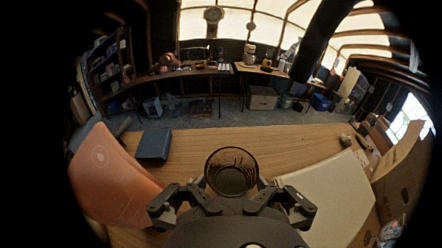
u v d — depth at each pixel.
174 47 1.179
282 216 0.057
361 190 0.170
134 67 0.964
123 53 0.681
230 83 2.009
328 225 0.119
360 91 2.200
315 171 0.221
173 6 0.592
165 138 0.218
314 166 0.231
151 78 0.858
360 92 2.209
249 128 0.336
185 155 0.232
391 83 1.011
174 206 0.067
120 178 0.051
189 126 1.399
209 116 1.584
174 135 0.265
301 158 0.282
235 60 1.684
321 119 2.183
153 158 0.178
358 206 0.134
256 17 1.121
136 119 1.256
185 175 0.198
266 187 0.108
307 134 0.363
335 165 0.239
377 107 1.890
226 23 1.136
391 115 1.277
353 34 0.738
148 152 0.179
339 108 2.578
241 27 1.239
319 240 0.097
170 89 1.720
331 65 1.958
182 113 1.565
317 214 0.143
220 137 0.292
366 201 0.137
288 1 0.767
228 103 1.947
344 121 2.492
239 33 1.317
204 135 0.287
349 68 1.882
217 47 1.429
